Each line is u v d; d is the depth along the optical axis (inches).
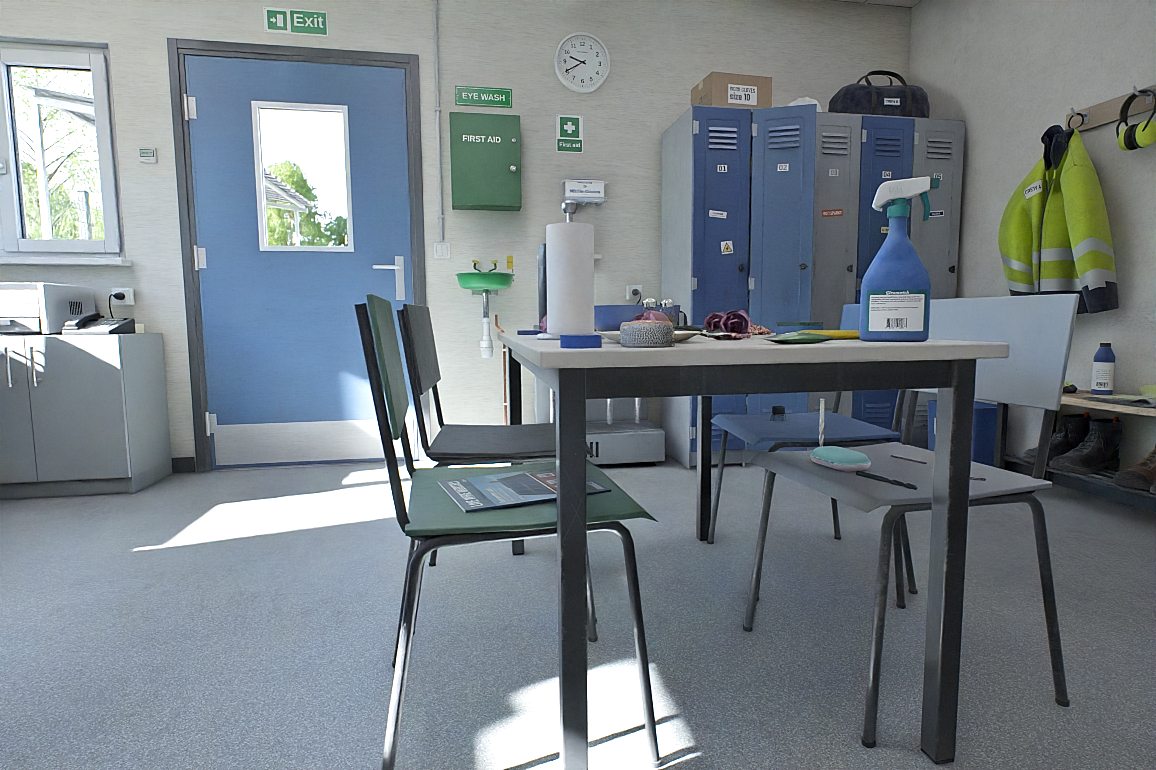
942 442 40.56
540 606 65.54
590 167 134.25
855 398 128.51
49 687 51.66
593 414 135.47
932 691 42.01
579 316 49.75
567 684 36.51
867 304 41.00
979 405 122.62
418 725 46.45
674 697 49.64
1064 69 108.09
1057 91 109.46
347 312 127.91
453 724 46.54
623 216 136.58
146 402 114.83
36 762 42.85
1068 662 54.20
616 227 136.52
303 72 122.20
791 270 119.75
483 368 134.13
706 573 73.66
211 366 124.18
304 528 90.75
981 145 125.79
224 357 124.46
